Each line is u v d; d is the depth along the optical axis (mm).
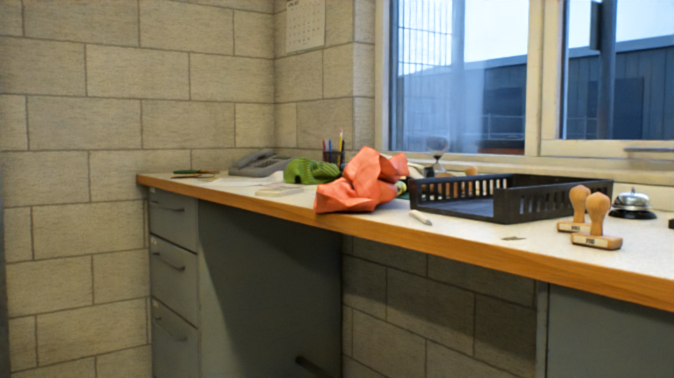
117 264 2248
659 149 1295
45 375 2123
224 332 1940
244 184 1778
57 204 2110
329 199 1126
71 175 2131
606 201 784
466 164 1649
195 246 1889
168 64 2313
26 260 2063
